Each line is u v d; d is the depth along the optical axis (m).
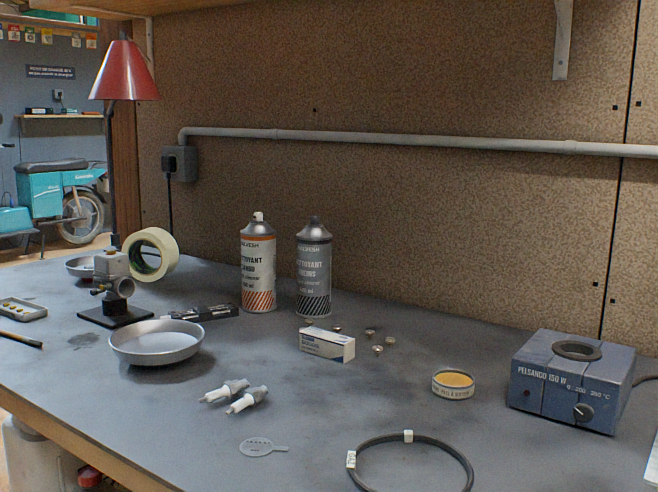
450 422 0.695
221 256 1.427
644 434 0.669
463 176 1.027
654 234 0.864
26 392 0.745
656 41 0.817
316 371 0.829
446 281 1.083
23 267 1.348
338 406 0.730
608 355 0.719
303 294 1.040
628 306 0.904
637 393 0.772
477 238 1.032
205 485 0.567
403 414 0.712
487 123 0.985
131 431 0.660
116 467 0.633
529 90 0.934
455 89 1.007
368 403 0.739
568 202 0.930
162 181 1.507
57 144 5.493
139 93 1.018
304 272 1.029
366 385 0.789
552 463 0.611
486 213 1.014
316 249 1.016
